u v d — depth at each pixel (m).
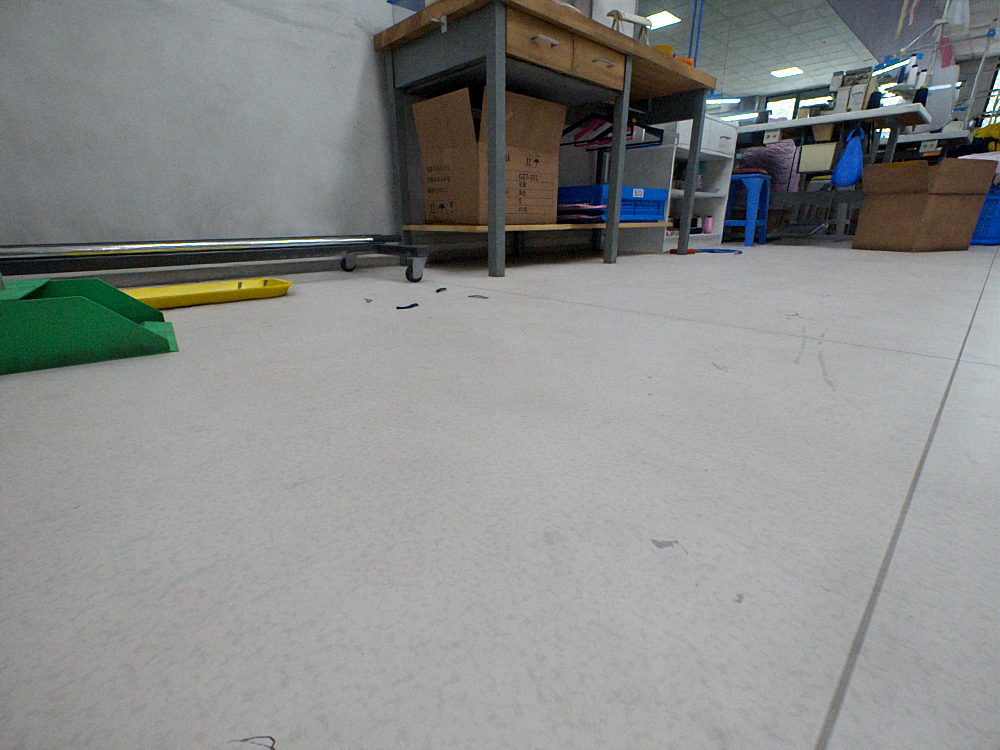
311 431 0.423
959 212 2.490
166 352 0.675
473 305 1.033
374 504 0.314
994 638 0.212
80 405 0.485
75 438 0.411
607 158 2.756
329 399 0.498
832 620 0.222
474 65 1.436
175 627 0.220
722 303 1.042
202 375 0.577
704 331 0.787
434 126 1.628
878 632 0.215
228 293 1.075
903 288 1.246
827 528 0.287
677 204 3.308
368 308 1.005
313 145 1.614
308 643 0.211
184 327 0.835
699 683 0.192
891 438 0.404
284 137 1.546
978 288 1.240
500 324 0.846
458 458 0.374
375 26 1.661
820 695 0.187
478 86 1.626
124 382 0.553
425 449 0.389
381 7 1.660
